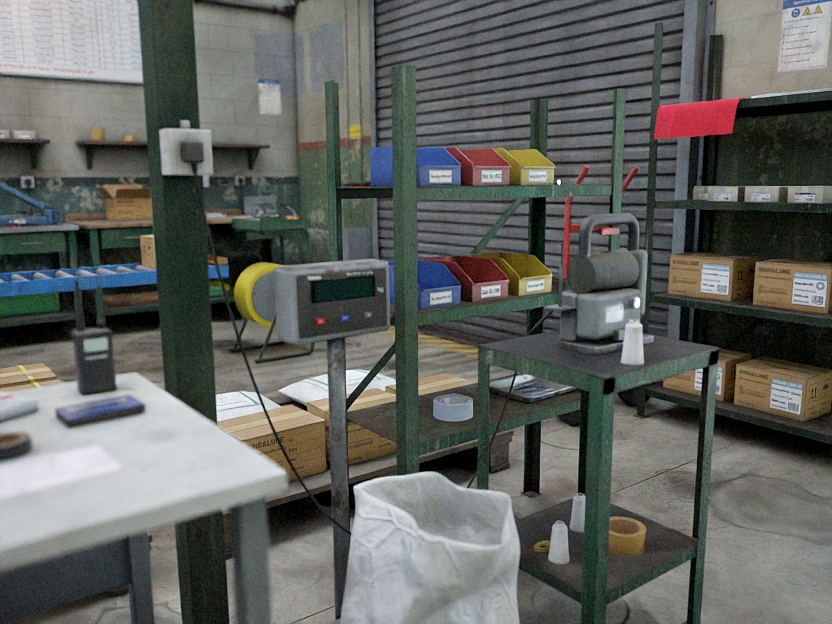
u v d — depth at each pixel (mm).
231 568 2106
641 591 1968
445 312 1816
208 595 1557
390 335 5296
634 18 3677
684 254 3296
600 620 1506
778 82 3204
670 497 2549
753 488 2617
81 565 1294
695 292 3216
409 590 1259
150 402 1162
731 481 2679
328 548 2216
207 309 1470
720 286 3121
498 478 2727
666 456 2928
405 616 1256
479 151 2004
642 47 3659
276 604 1923
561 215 4214
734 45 3342
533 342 1706
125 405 1098
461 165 1879
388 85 5399
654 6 3597
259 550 897
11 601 1232
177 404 1150
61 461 914
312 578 2049
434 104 5000
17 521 753
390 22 5314
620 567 1612
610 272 1583
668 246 3670
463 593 1273
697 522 1731
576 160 4075
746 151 3354
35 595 1254
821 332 3179
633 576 1575
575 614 1866
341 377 1610
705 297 3182
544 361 1526
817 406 2946
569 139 4103
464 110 4779
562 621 1837
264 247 6611
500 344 1689
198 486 837
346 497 1664
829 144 3066
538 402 2149
